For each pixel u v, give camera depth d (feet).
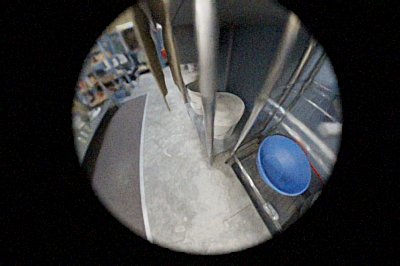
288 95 1.436
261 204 1.499
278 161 1.316
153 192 1.750
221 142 1.917
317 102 0.983
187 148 2.601
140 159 2.322
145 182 1.897
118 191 1.637
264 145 1.380
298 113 1.345
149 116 3.633
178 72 0.677
